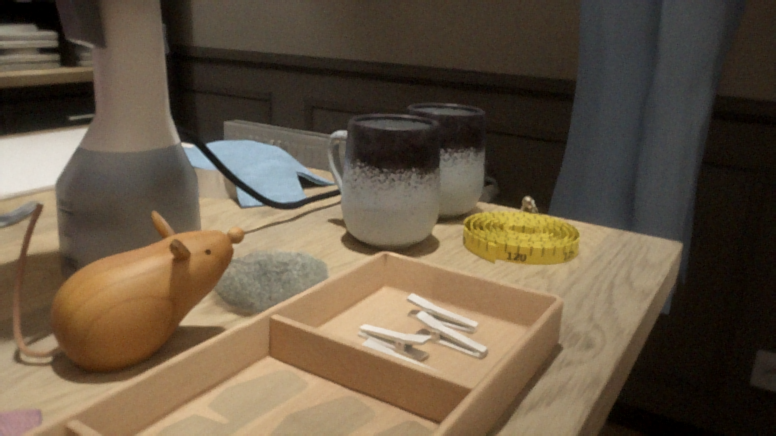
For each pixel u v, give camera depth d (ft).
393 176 1.643
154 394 0.936
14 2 7.382
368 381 1.044
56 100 6.662
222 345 1.043
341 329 1.268
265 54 7.403
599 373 1.187
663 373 5.811
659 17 2.847
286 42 7.244
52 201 2.050
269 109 7.571
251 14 7.420
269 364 1.128
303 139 6.988
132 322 1.075
